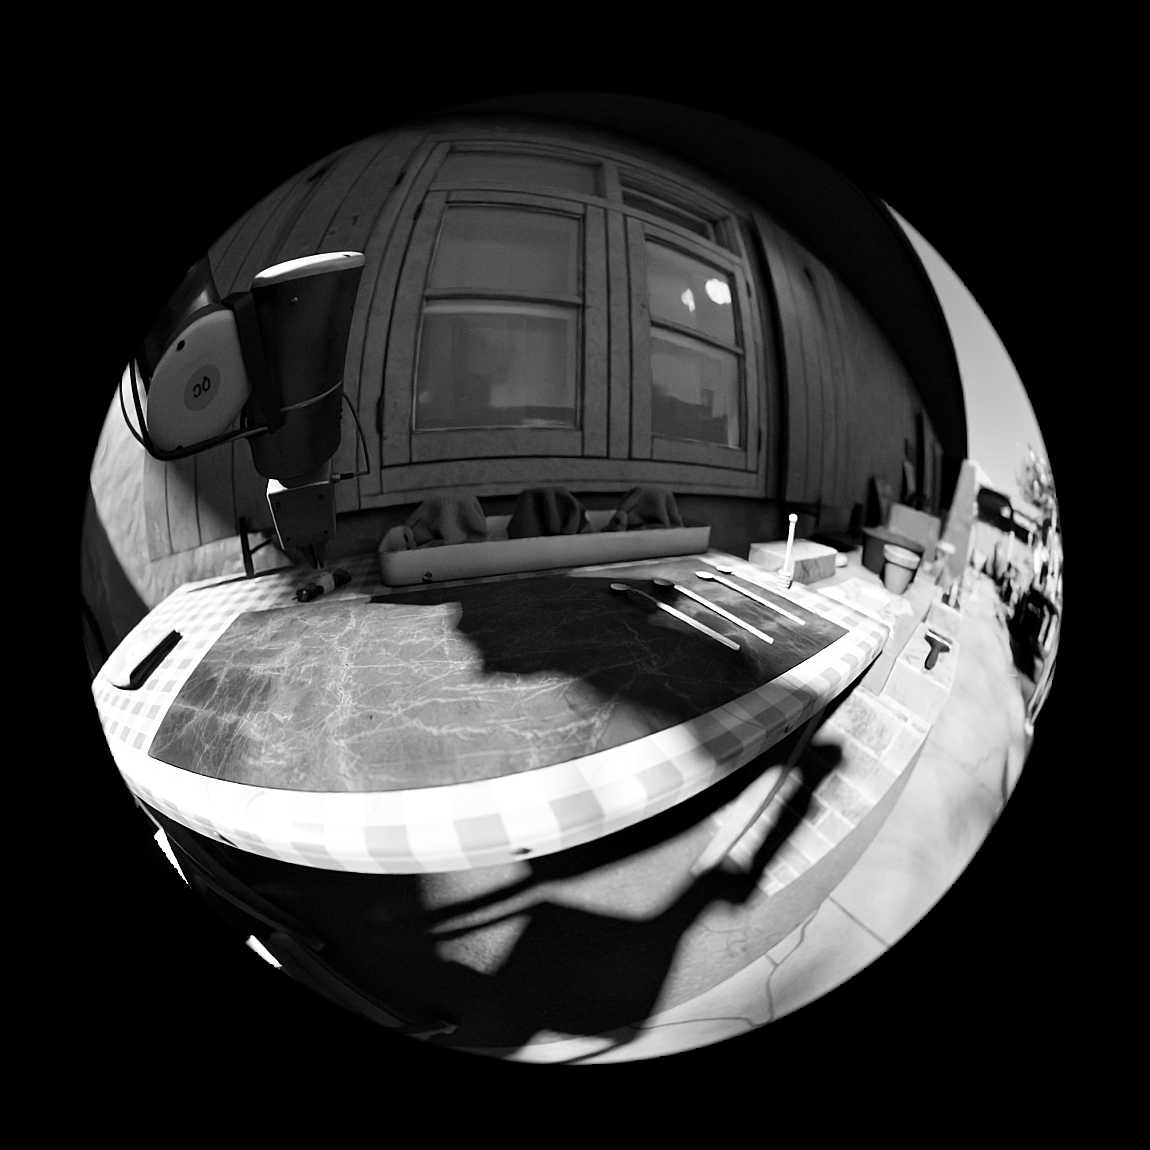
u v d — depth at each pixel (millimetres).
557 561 499
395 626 320
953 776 424
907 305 647
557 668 268
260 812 90
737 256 612
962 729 605
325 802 120
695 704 222
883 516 1261
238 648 232
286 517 259
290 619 310
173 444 73
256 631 272
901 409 1437
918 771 587
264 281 68
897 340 1167
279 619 307
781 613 353
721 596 410
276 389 143
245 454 354
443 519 463
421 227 352
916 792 505
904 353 1278
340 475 289
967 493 2050
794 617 337
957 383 986
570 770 172
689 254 584
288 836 86
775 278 620
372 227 277
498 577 470
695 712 214
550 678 255
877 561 660
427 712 208
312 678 220
